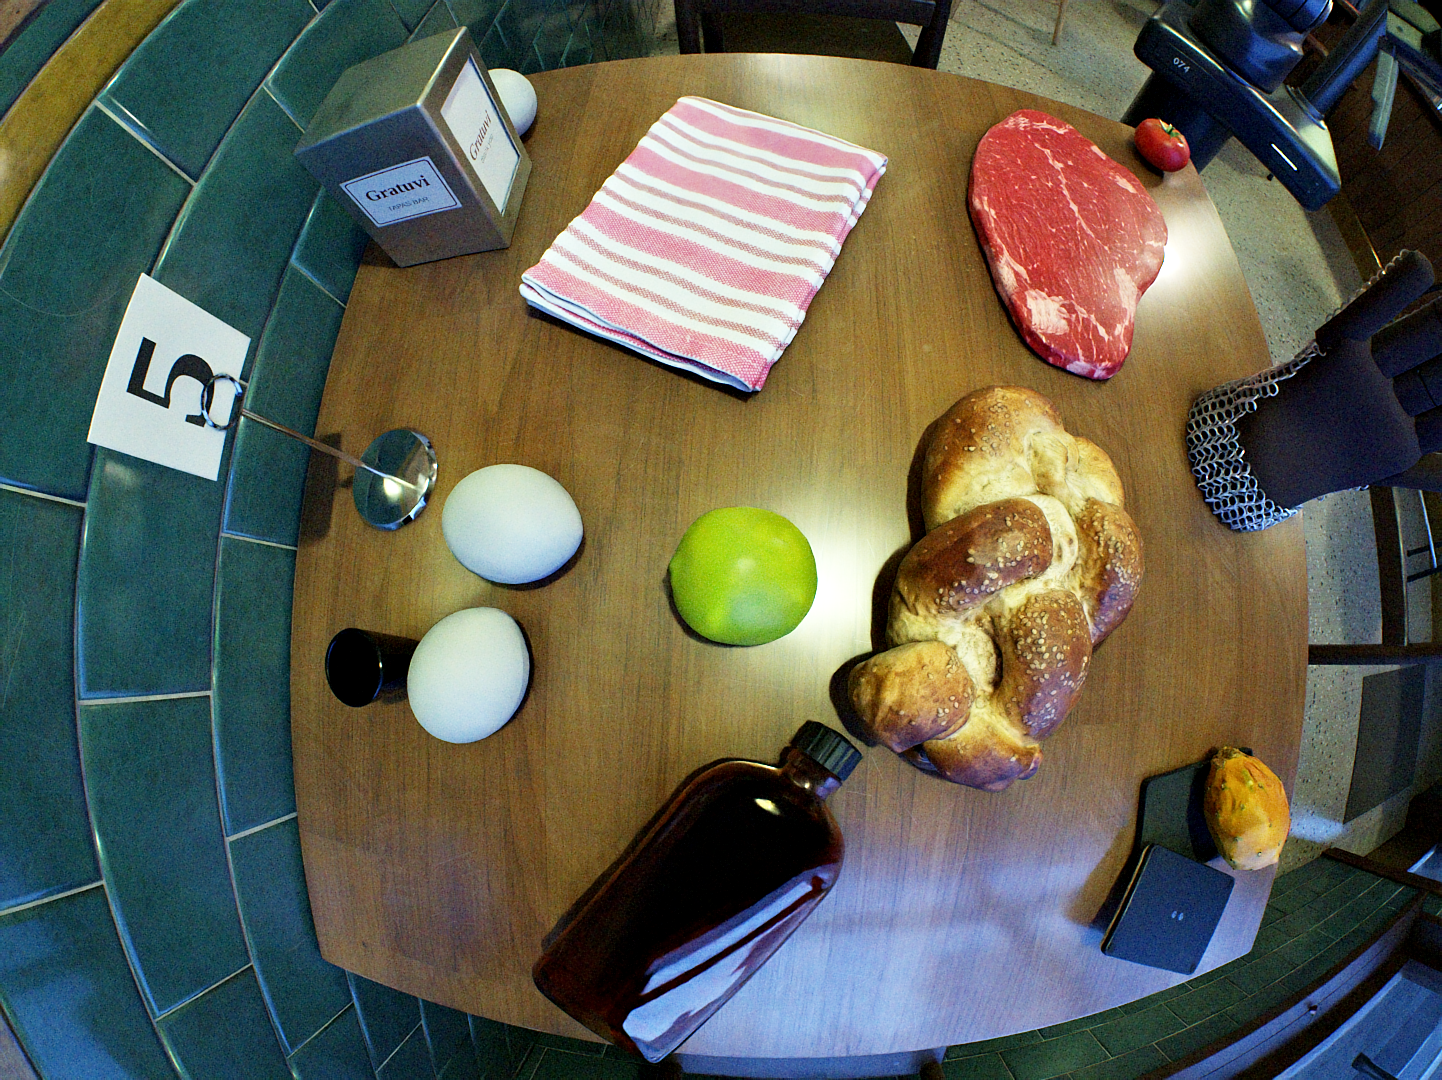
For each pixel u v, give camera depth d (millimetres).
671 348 287
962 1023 254
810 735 260
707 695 288
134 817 167
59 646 134
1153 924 225
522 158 314
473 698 239
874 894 270
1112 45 1134
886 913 268
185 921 181
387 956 286
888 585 286
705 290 299
